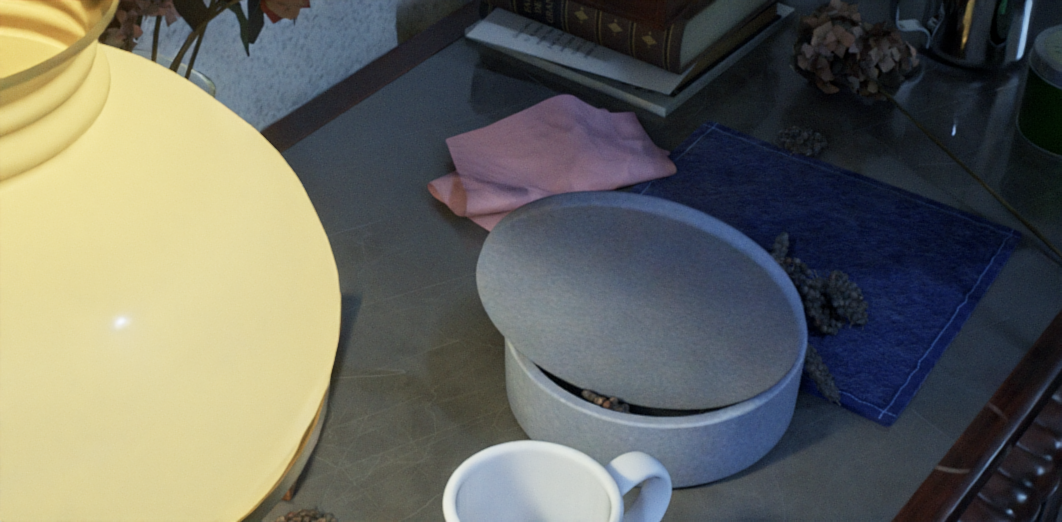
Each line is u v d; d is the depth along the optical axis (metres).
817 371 1.068
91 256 0.597
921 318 1.151
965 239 1.219
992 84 1.389
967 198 1.266
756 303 0.933
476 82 1.392
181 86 0.691
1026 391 1.098
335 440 1.071
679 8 1.309
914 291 1.174
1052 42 1.301
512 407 1.079
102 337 0.588
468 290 1.185
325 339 0.665
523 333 1.020
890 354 1.123
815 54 1.342
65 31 0.670
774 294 0.923
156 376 0.595
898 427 1.075
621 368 1.017
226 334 0.615
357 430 1.077
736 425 1.008
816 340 1.135
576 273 0.960
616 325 0.986
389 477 1.045
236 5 0.987
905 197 1.260
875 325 1.146
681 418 1.001
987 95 1.376
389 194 1.273
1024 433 1.164
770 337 0.952
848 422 1.079
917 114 1.354
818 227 1.231
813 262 1.200
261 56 1.351
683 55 1.339
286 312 0.640
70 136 0.605
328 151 1.317
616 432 1.007
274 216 0.660
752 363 0.976
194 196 0.631
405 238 1.231
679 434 1.000
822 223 1.235
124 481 0.590
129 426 0.588
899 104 1.366
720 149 1.309
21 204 0.598
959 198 1.266
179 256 0.613
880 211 1.246
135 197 0.617
